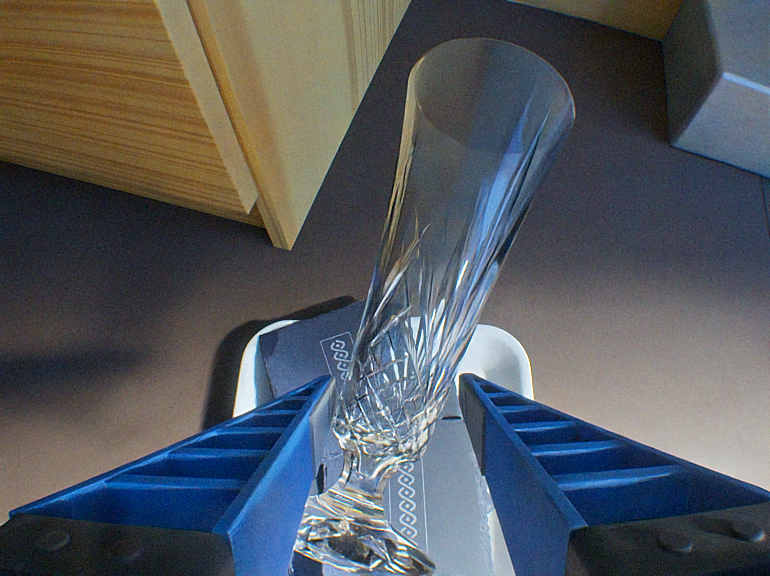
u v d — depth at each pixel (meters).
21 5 0.182
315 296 0.363
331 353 0.307
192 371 0.336
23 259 0.379
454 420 0.287
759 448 0.307
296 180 0.349
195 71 0.205
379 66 0.482
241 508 0.065
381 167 0.420
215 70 0.219
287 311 0.358
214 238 0.387
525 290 0.366
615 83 0.476
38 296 0.363
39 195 0.410
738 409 0.321
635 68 0.489
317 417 0.124
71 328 0.350
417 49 0.495
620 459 0.086
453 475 0.270
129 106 0.233
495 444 0.105
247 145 0.268
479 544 0.252
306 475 0.111
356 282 0.369
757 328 0.350
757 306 0.359
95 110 0.244
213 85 0.222
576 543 0.056
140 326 0.352
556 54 0.495
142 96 0.222
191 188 0.294
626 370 0.336
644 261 0.378
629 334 0.349
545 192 0.408
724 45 0.363
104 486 0.073
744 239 0.389
